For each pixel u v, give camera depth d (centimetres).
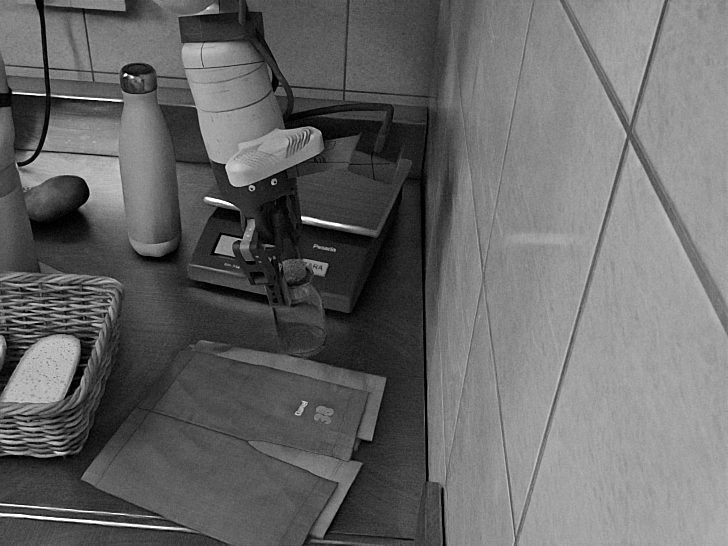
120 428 80.6
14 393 81.0
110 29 122.9
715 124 17.9
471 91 67.5
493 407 44.3
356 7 118.7
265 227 74.2
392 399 86.8
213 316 96.7
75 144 127.3
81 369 86.8
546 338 32.8
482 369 49.3
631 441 21.7
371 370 90.4
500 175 48.2
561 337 30.3
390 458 80.0
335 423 82.6
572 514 26.9
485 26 61.3
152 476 75.8
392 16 119.2
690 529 17.6
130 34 123.2
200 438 79.9
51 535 70.6
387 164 69.2
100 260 104.9
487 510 43.6
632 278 22.7
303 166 72.1
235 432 80.8
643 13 23.6
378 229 99.3
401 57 122.8
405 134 123.0
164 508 73.3
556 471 29.5
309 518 72.8
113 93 124.4
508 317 41.8
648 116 22.4
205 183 122.8
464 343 59.1
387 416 84.7
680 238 19.4
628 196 23.6
